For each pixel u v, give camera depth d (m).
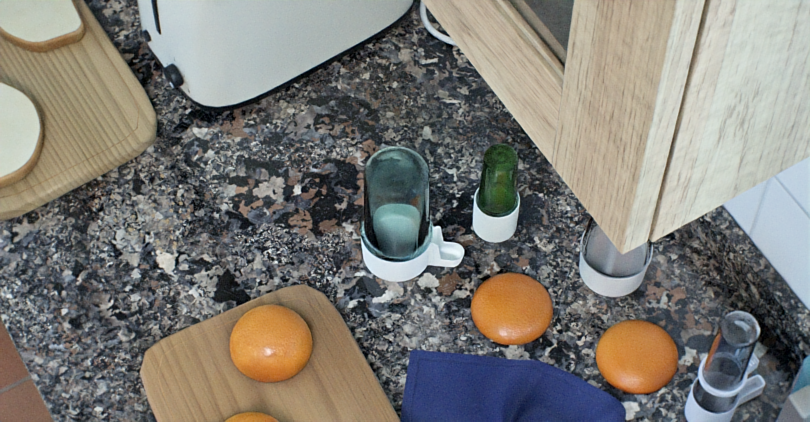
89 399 1.398
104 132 1.536
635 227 0.851
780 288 1.406
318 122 1.566
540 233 1.496
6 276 1.467
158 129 1.560
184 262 1.477
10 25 1.591
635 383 1.398
